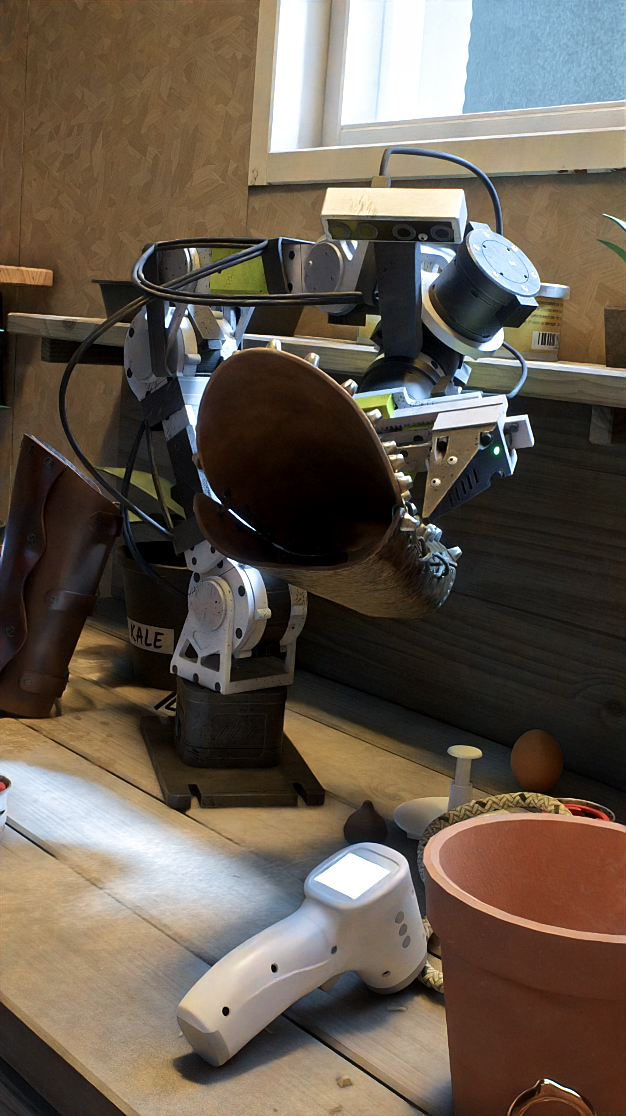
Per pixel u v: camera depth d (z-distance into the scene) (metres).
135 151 1.762
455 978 0.641
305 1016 0.765
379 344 0.982
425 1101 0.691
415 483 1.362
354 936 0.749
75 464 1.920
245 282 1.062
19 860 0.945
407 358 0.924
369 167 1.423
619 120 1.269
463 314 0.914
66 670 1.294
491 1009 0.621
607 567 1.186
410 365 0.920
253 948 0.714
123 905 0.884
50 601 1.236
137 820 1.037
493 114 1.391
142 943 0.836
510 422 0.849
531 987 0.604
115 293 1.506
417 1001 0.792
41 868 0.935
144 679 1.403
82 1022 0.740
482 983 0.621
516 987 0.608
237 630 1.104
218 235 1.636
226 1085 0.690
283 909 0.897
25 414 2.023
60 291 1.926
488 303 0.905
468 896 0.614
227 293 1.085
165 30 1.697
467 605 1.316
